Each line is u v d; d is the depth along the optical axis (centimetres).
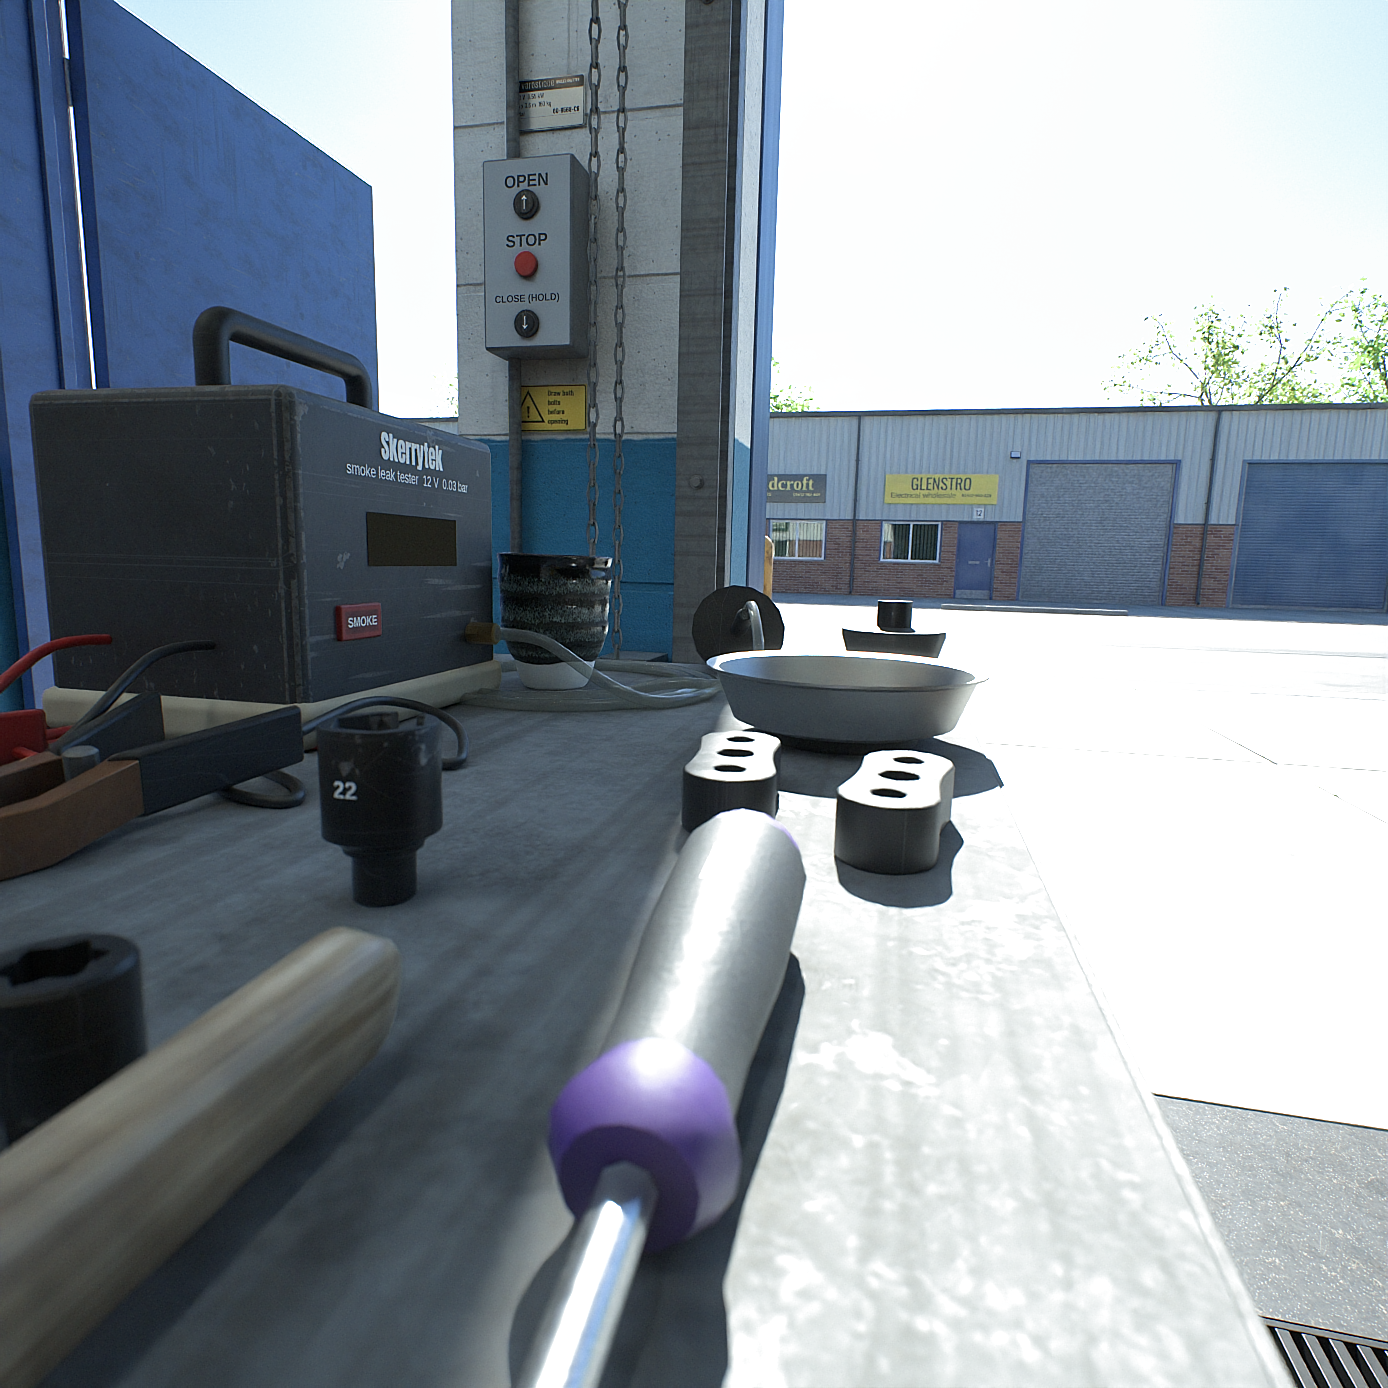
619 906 23.2
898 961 20.4
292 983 13.1
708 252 109.7
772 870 18.4
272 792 33.2
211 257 206.7
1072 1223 12.4
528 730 46.0
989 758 42.5
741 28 111.5
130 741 32.7
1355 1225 122.6
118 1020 12.7
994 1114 14.8
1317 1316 107.4
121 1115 10.1
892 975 19.7
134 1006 13.1
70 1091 12.3
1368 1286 112.1
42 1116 12.1
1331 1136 141.9
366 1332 10.4
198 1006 17.6
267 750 32.9
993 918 23.0
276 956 19.8
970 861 27.4
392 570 45.5
